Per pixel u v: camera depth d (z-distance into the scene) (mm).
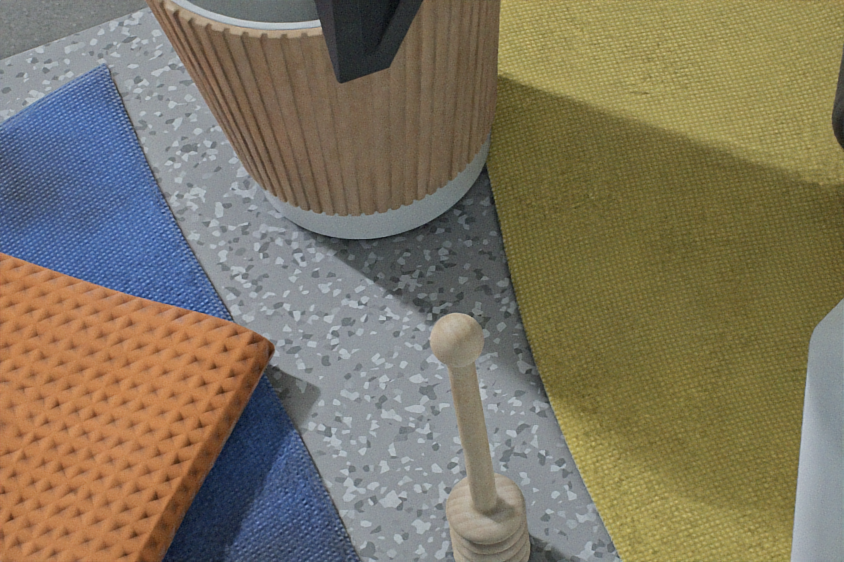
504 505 608
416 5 416
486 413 654
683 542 625
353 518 640
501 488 611
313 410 660
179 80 732
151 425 643
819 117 700
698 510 630
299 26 592
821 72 710
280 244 693
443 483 643
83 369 658
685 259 676
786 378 651
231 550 636
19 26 1968
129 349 659
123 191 708
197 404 645
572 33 727
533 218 688
